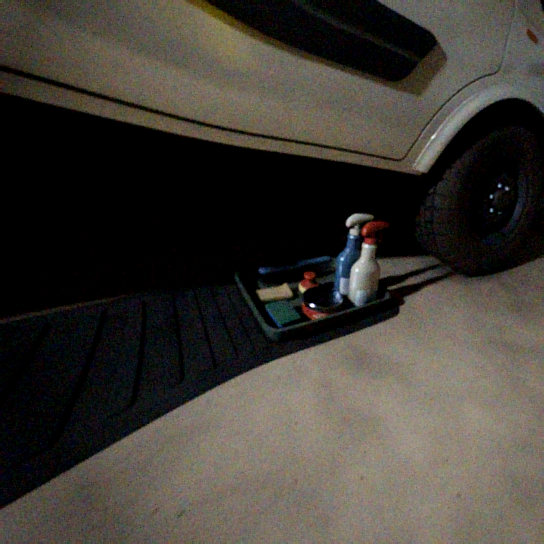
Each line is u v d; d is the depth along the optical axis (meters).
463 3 0.704
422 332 0.725
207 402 0.352
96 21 0.347
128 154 1.819
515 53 0.935
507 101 1.178
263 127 0.504
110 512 0.281
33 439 0.326
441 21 0.677
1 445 0.327
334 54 0.517
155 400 0.351
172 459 0.305
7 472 0.309
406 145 0.791
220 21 0.389
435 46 0.698
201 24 0.380
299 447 0.320
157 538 0.267
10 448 0.324
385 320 0.734
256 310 0.507
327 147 0.650
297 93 0.515
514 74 0.968
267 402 0.363
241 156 3.156
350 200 2.287
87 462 0.310
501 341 0.762
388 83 0.655
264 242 0.965
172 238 0.770
